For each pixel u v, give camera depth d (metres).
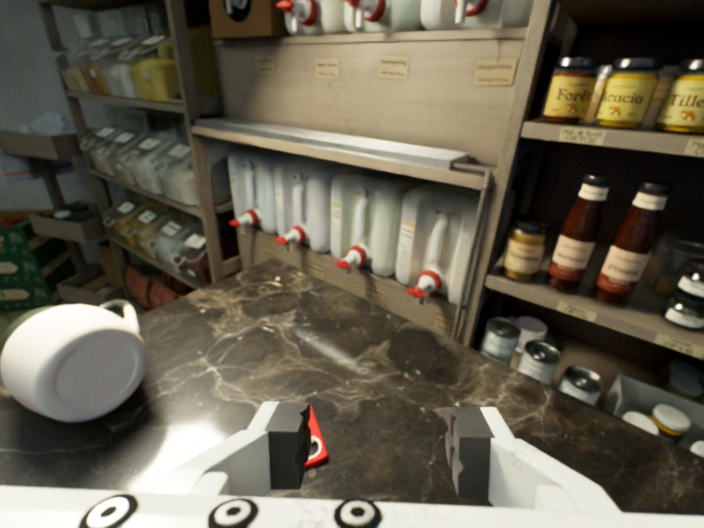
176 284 2.089
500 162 0.637
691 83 0.482
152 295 1.984
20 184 2.354
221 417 0.536
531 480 0.081
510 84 0.695
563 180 0.927
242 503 0.061
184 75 1.105
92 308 0.531
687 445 0.747
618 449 0.515
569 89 0.544
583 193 0.608
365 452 0.495
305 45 0.946
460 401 0.582
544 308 1.073
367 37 0.833
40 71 2.052
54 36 1.580
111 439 0.497
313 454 0.489
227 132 1.068
